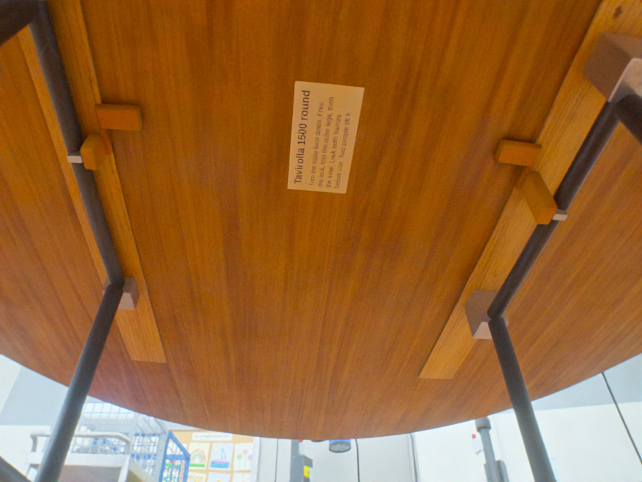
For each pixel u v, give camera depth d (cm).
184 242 58.5
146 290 65.1
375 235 57.3
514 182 50.9
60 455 44.9
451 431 428.3
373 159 49.1
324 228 56.6
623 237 57.0
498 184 51.2
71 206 54.1
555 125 44.9
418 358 78.5
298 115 45.4
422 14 37.9
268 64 41.5
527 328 72.1
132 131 46.6
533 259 52.1
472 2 37.0
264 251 59.6
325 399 89.9
